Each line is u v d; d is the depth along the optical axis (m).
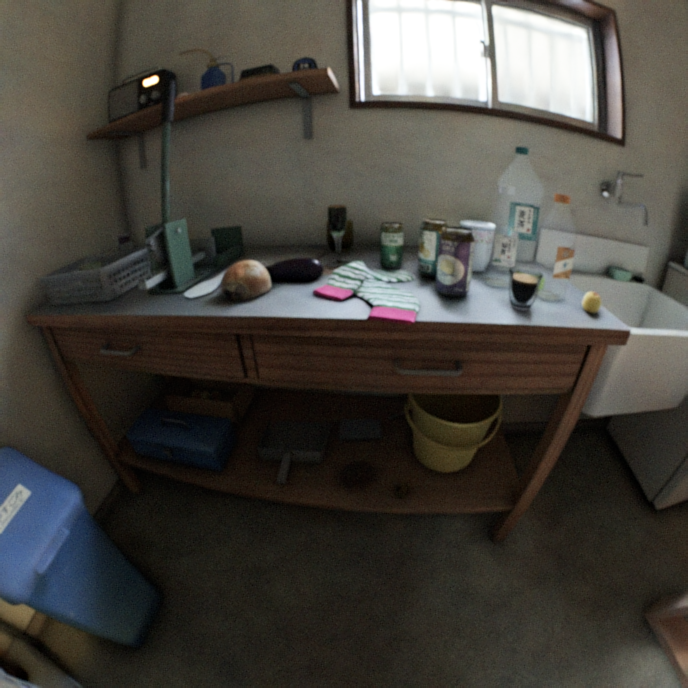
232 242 0.903
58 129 0.591
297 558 0.826
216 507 0.983
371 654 0.548
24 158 0.504
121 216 0.982
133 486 0.960
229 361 0.597
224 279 0.564
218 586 0.715
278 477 0.816
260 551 0.841
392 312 0.479
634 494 0.827
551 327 0.445
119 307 0.578
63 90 0.547
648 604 0.435
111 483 0.927
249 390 1.165
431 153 0.820
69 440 0.758
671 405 0.600
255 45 0.700
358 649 0.563
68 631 0.426
